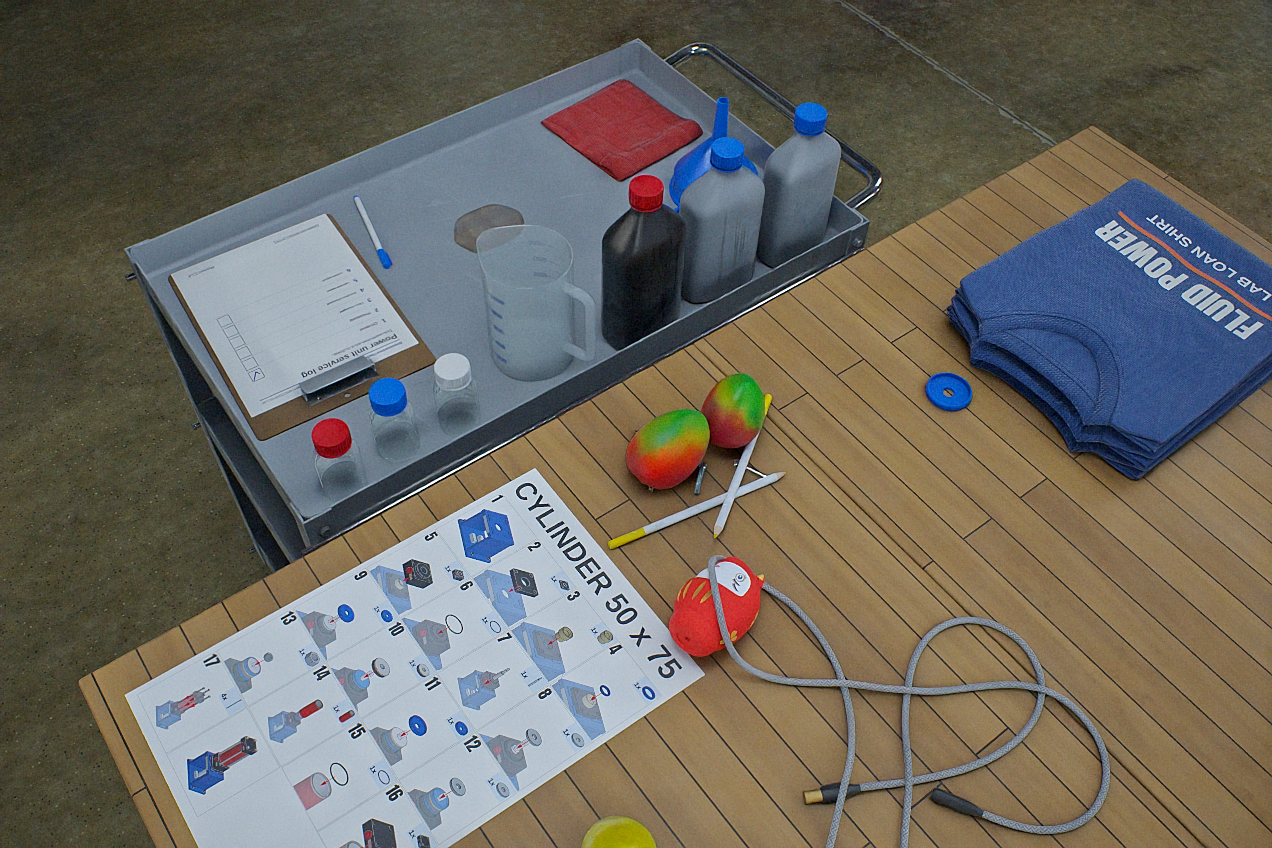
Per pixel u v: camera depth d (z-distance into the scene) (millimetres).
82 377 2382
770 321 1290
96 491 2203
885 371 1248
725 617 984
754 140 1592
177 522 2164
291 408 1321
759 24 3263
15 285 2546
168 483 2219
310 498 1247
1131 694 1014
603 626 1045
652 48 3174
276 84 3033
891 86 3091
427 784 948
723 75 3102
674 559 1092
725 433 1124
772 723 990
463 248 1498
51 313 2495
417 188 1571
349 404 1330
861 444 1184
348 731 975
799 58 3162
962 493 1148
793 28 3255
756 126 2965
